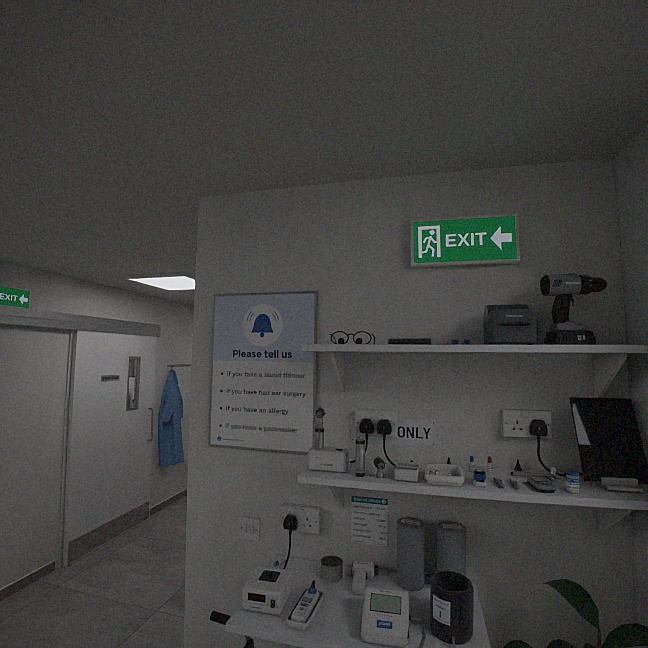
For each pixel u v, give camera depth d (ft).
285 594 3.582
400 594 3.367
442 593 3.149
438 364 4.329
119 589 9.418
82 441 10.998
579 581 3.769
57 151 4.071
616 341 3.899
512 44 2.598
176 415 15.163
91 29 2.494
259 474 4.732
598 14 2.314
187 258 8.738
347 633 3.216
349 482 3.615
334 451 3.919
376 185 4.707
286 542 4.567
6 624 7.870
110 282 11.735
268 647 4.498
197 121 3.567
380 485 3.542
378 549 4.296
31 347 9.736
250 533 4.666
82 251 8.164
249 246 5.062
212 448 4.923
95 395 11.507
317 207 4.874
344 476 3.735
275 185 4.941
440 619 3.133
